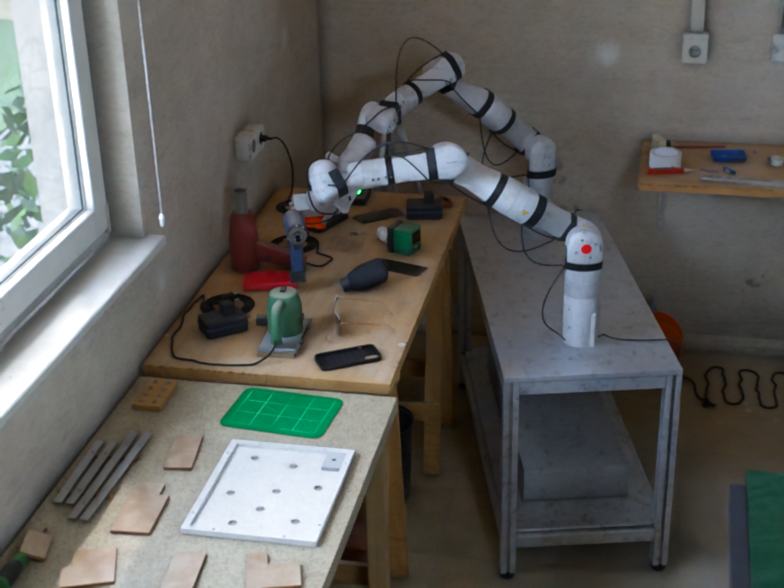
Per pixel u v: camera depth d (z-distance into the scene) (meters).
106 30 2.933
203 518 2.605
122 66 2.962
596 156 4.612
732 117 4.463
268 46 4.030
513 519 3.586
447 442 4.323
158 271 3.248
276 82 4.139
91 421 2.911
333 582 3.677
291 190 3.969
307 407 2.988
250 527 2.575
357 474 2.742
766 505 2.417
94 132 2.978
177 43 3.274
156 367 3.146
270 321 3.144
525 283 3.906
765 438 4.308
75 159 2.955
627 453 3.962
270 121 4.103
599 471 3.721
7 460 2.535
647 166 4.306
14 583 2.440
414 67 4.602
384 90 4.659
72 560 2.499
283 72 4.209
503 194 3.369
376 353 3.173
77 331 2.707
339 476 2.714
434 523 3.918
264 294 3.489
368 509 3.122
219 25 3.574
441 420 4.403
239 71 3.769
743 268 4.684
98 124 3.035
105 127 3.035
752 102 4.429
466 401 4.560
